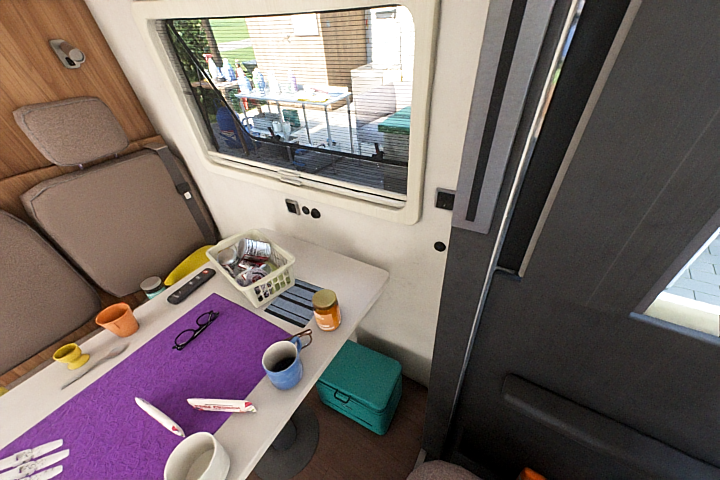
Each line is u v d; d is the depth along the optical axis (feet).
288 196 3.803
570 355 2.077
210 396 2.378
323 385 4.146
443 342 2.502
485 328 2.351
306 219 3.881
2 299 3.562
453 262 1.946
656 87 1.147
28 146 3.679
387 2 1.987
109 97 4.115
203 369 2.562
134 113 4.367
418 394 4.656
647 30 1.087
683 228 1.338
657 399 1.936
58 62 3.693
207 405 2.215
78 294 4.086
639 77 1.153
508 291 2.032
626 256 1.505
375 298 3.068
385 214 3.001
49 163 3.846
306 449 4.204
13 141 3.584
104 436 2.244
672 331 1.654
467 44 1.933
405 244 3.183
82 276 4.331
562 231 1.584
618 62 1.157
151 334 2.908
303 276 3.350
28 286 3.690
